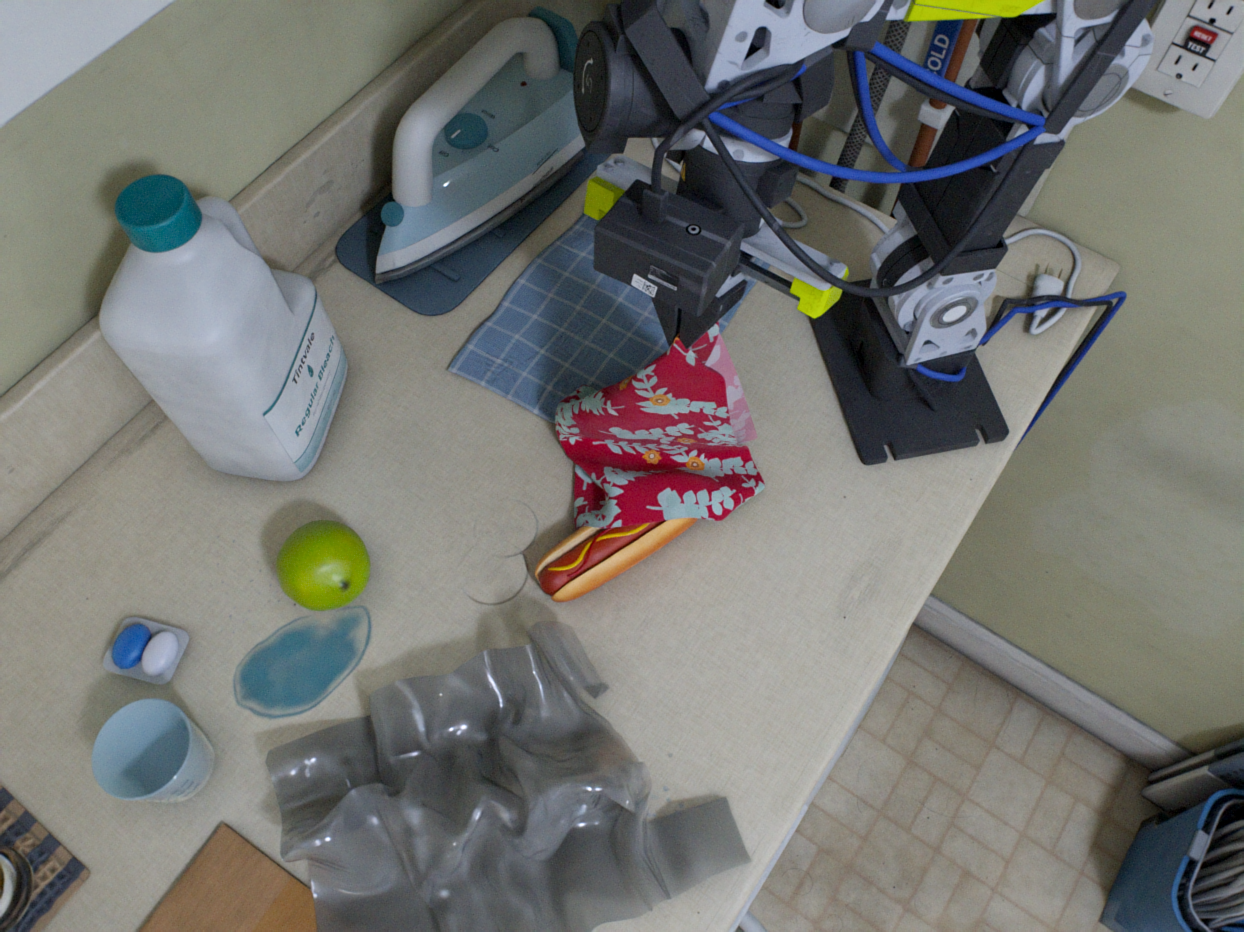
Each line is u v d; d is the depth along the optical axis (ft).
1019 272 2.900
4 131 2.005
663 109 1.562
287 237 2.819
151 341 2.028
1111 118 2.591
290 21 2.487
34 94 0.936
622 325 2.812
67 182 2.193
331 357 2.580
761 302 2.853
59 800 2.200
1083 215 2.874
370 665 2.347
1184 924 4.013
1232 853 4.102
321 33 2.596
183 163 2.441
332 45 2.653
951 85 1.604
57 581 2.455
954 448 2.605
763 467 2.594
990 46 1.793
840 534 2.500
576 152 3.056
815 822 5.014
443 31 2.943
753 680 2.322
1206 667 4.195
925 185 2.170
